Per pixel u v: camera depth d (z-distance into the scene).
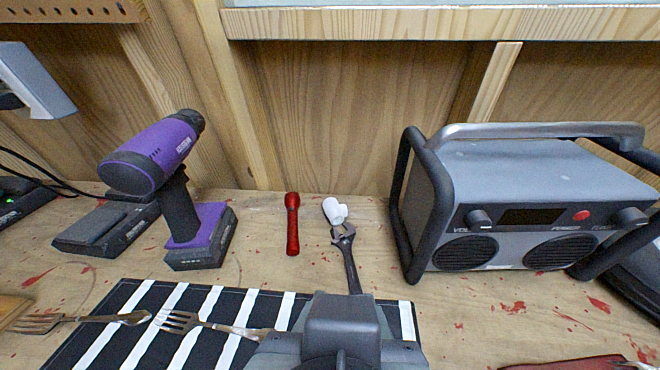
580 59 0.387
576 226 0.281
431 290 0.351
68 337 0.302
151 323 0.304
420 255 0.292
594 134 0.269
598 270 0.327
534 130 0.264
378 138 0.522
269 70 0.443
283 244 0.421
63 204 0.510
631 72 0.393
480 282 0.361
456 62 0.406
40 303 0.339
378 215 0.478
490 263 0.343
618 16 0.283
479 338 0.300
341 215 0.439
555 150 0.326
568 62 0.391
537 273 0.373
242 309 0.329
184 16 0.395
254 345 0.294
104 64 0.463
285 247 0.416
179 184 0.319
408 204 0.403
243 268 0.382
